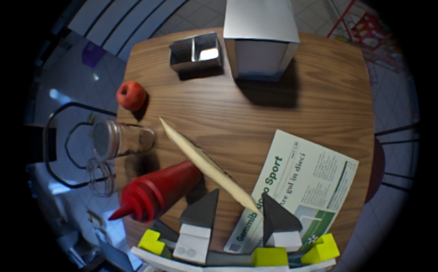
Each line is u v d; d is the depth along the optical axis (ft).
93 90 5.014
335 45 0.807
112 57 4.913
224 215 0.884
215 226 0.889
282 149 0.834
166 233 0.916
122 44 3.609
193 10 4.322
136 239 1.000
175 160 0.965
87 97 5.094
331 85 0.810
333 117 0.799
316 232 0.731
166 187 0.489
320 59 0.831
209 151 0.929
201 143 0.941
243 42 0.534
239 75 0.862
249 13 0.485
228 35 0.493
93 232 4.772
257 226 0.824
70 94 5.624
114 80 4.729
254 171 0.873
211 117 0.940
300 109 0.846
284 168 0.825
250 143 0.889
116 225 4.386
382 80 2.562
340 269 2.278
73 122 5.297
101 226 4.601
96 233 4.710
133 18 3.222
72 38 5.469
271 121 0.875
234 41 0.517
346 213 0.715
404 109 2.255
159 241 0.286
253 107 0.899
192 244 0.261
